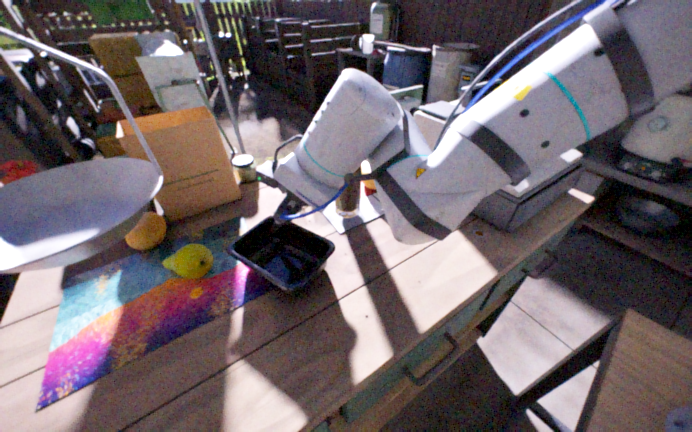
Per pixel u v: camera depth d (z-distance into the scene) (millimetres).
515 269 576
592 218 1806
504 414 1049
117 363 384
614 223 1764
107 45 2571
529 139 265
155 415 336
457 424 1027
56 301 466
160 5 2953
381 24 3090
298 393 353
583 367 727
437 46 2483
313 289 479
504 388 1118
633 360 525
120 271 514
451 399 1090
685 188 1354
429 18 2852
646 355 532
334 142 349
